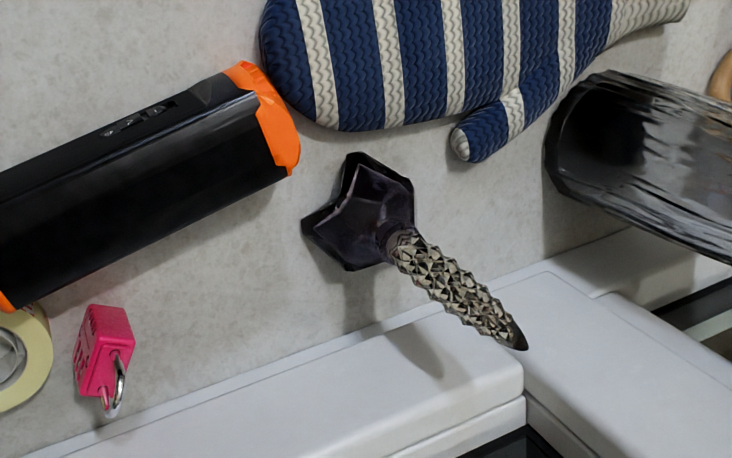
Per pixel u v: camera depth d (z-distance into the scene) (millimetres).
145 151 268
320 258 376
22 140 291
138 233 277
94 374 303
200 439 305
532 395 332
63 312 326
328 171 359
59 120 295
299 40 306
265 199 349
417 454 316
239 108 278
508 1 343
